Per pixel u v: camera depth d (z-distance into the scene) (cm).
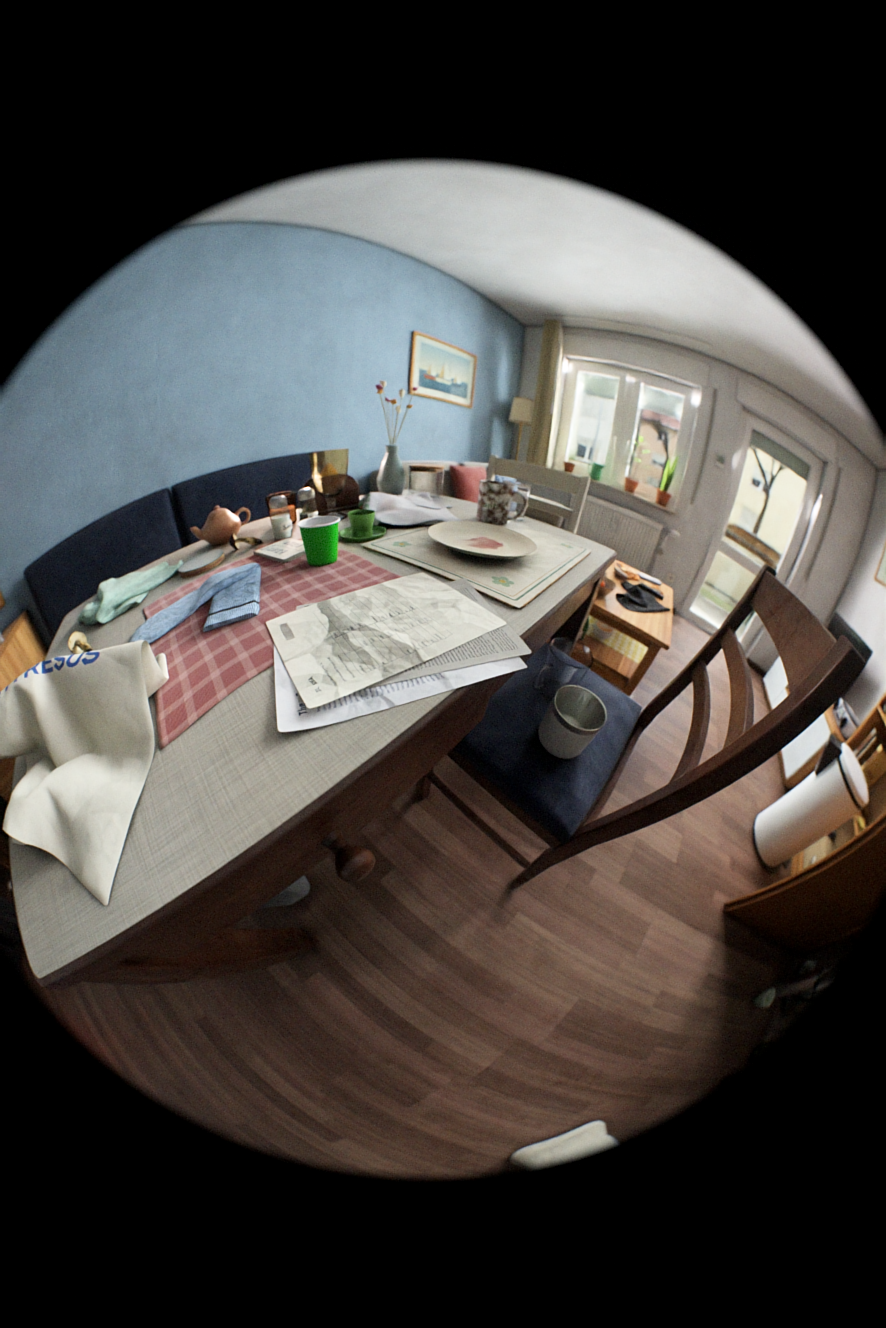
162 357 33.5
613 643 132.2
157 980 8.7
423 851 75.0
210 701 19.5
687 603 197.3
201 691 20.2
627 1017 27.1
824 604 77.0
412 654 24.9
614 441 170.1
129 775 13.1
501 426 206.7
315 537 34.9
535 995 40.8
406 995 42.6
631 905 57.0
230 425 81.3
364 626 27.4
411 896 64.7
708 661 40.8
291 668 22.8
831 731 45.0
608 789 47.4
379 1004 39.8
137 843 10.2
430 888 66.7
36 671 8.8
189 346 38.5
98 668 12.6
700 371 69.1
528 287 70.5
